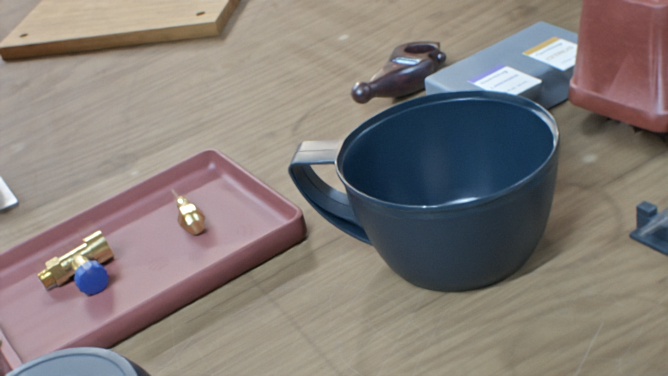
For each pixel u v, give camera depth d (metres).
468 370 0.420
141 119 0.686
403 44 0.650
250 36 0.755
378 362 0.437
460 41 0.665
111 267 0.540
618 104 0.492
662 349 0.404
